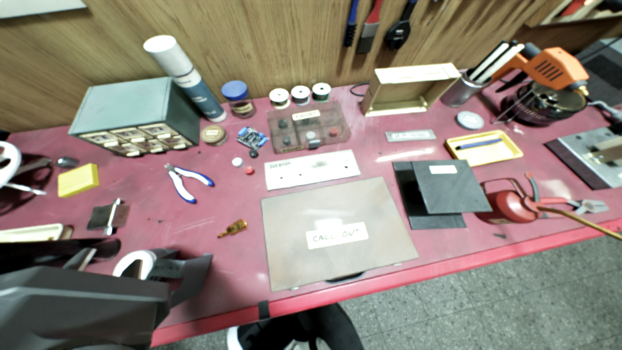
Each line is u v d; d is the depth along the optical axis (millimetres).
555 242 319
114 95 342
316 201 279
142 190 365
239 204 352
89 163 394
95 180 369
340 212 271
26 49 288
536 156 399
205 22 301
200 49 339
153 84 355
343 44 383
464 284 993
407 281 294
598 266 1030
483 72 399
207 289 289
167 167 376
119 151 372
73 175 367
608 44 389
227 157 400
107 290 127
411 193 357
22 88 342
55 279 112
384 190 287
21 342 83
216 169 386
